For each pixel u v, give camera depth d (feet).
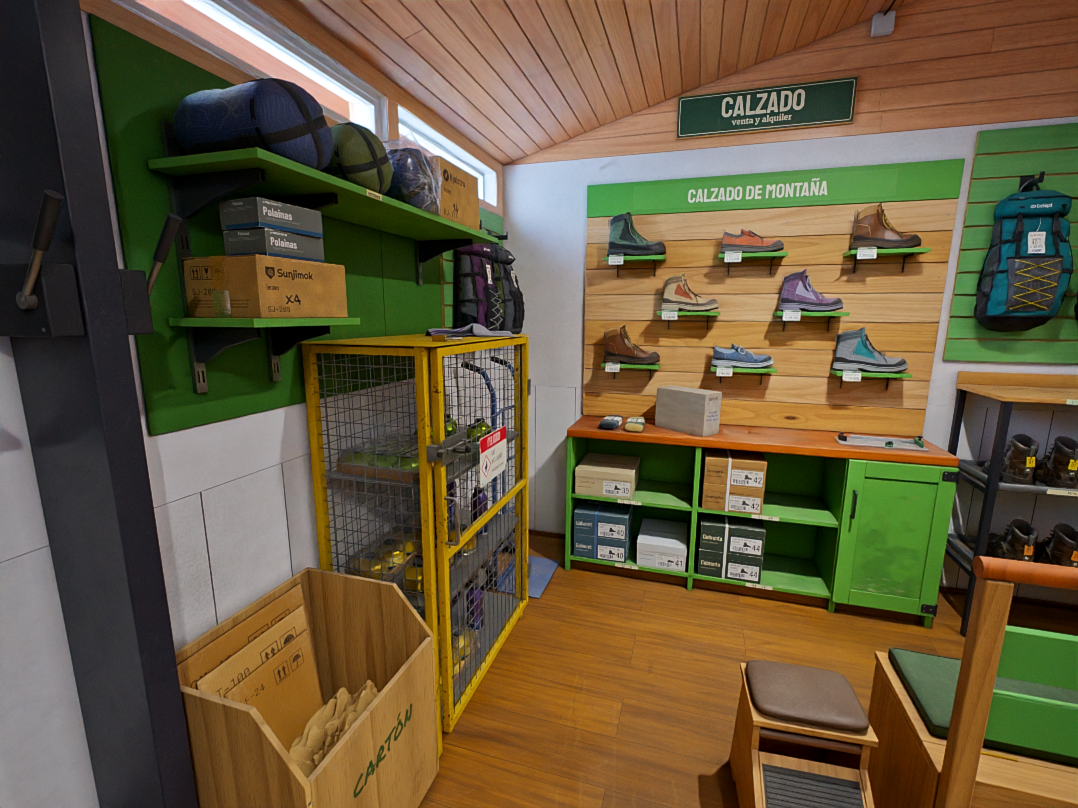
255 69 4.295
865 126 7.603
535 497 10.353
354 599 4.868
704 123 8.182
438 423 4.581
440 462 4.648
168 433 3.685
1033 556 6.943
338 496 5.519
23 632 2.941
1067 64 6.817
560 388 9.776
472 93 6.656
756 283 8.360
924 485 7.034
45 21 2.357
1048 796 3.283
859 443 7.540
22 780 2.979
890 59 7.372
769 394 8.604
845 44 7.499
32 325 2.493
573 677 6.369
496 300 7.931
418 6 4.891
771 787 4.026
